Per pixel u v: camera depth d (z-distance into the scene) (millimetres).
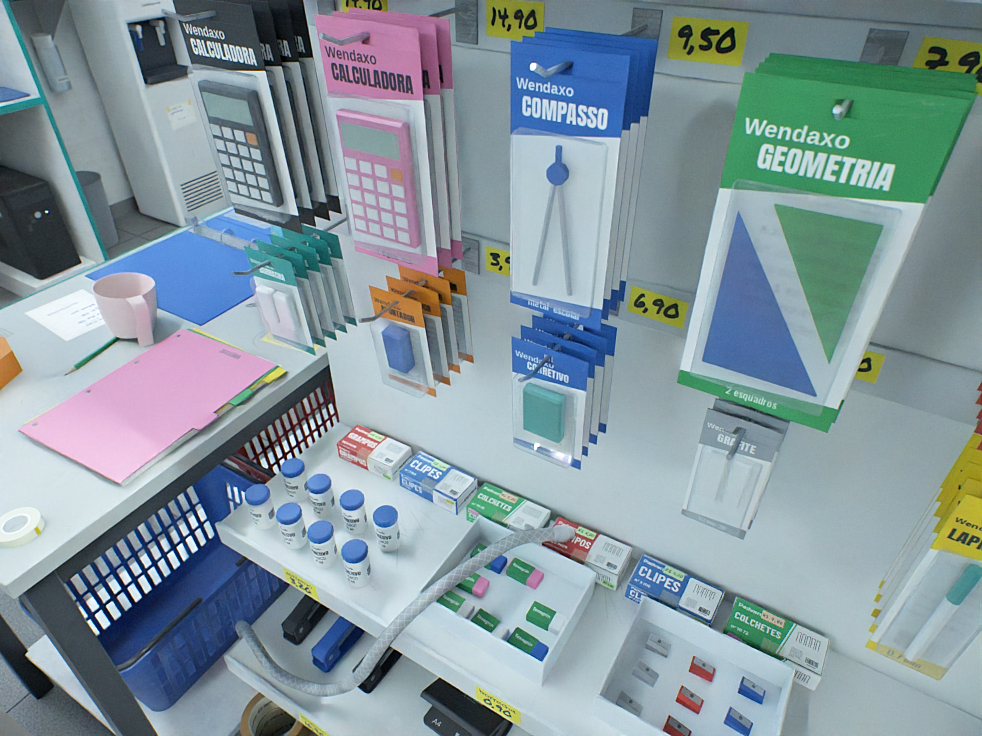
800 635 770
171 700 1267
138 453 863
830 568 729
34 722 1398
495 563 865
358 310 931
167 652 1364
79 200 2592
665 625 798
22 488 834
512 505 924
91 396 955
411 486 977
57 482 841
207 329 1112
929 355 560
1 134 2643
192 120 3067
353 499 892
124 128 3033
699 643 783
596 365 621
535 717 723
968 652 693
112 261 1299
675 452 760
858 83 371
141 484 838
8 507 810
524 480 931
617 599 841
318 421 1922
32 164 2639
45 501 817
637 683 752
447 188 607
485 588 839
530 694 747
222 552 1557
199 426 903
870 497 659
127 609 1403
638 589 822
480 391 883
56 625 809
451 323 717
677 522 816
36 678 1411
